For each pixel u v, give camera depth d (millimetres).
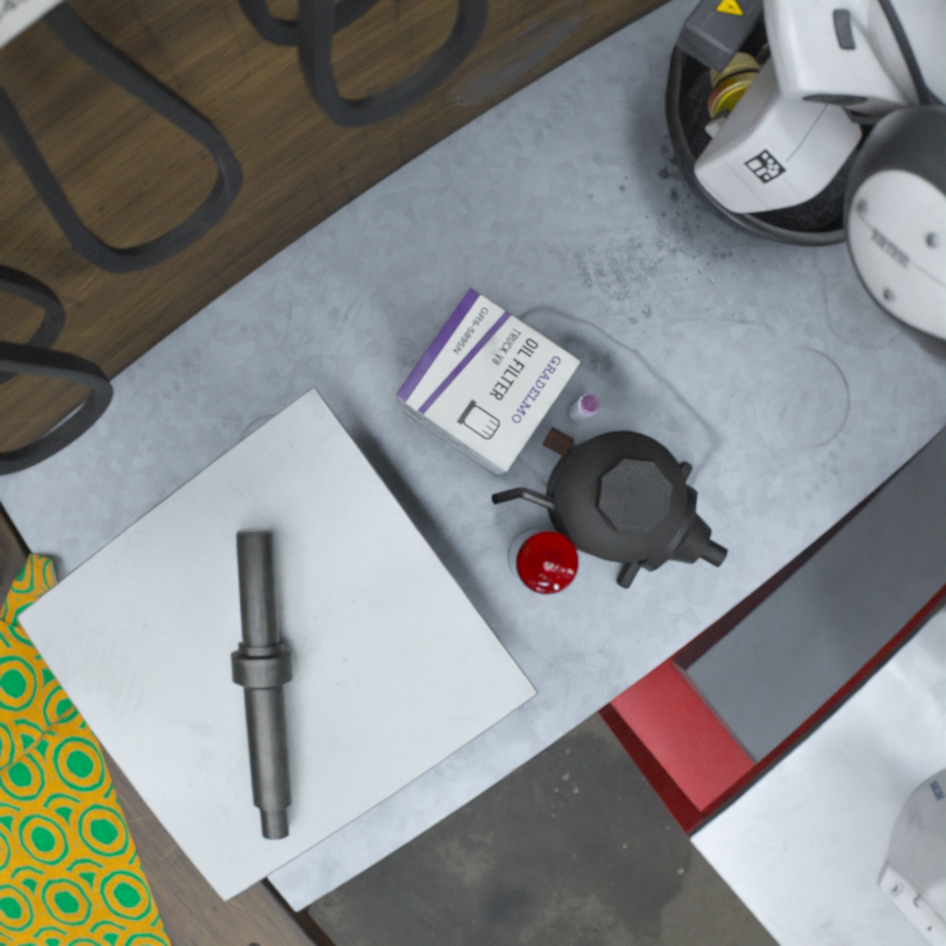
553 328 799
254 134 568
